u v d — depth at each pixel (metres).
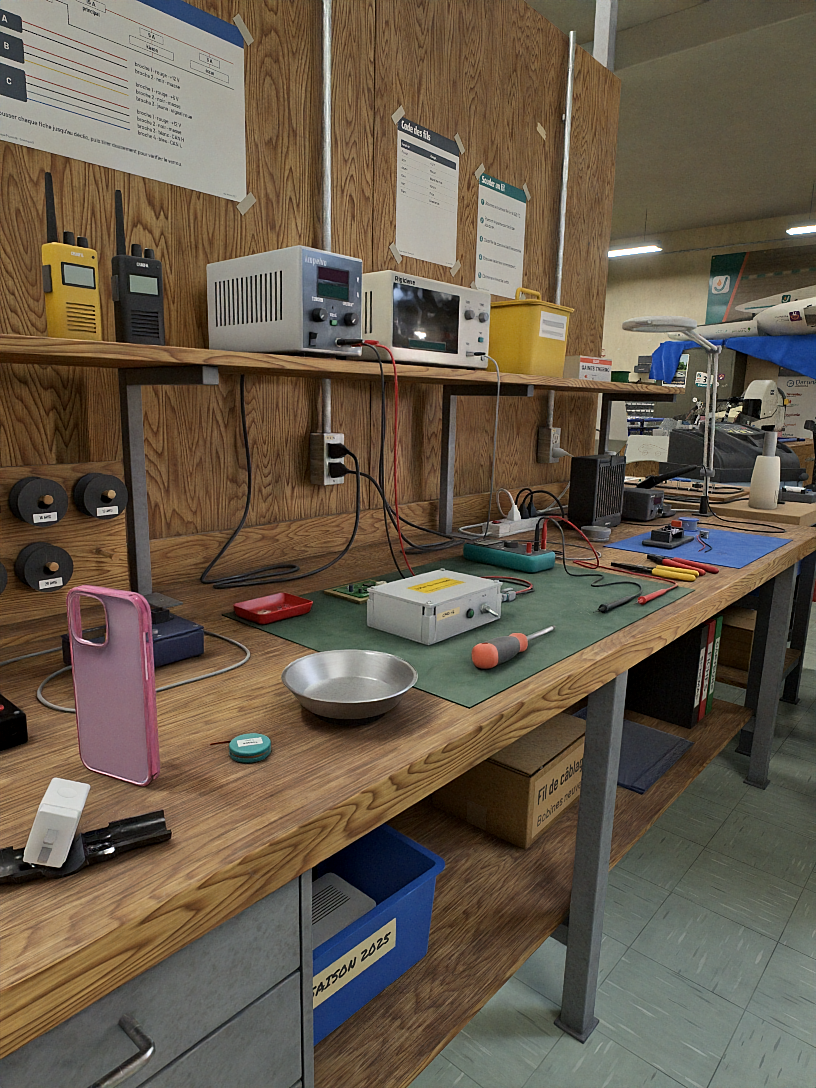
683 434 3.317
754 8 3.595
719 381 8.125
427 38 1.495
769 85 4.701
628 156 6.142
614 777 1.134
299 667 0.749
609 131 2.127
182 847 0.499
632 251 7.925
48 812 0.457
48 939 0.410
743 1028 1.240
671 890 1.600
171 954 0.456
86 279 0.821
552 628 0.978
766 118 5.243
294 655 0.880
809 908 1.546
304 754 0.635
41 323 1.008
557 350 1.624
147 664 0.550
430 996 1.039
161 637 0.820
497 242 1.789
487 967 1.096
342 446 1.400
